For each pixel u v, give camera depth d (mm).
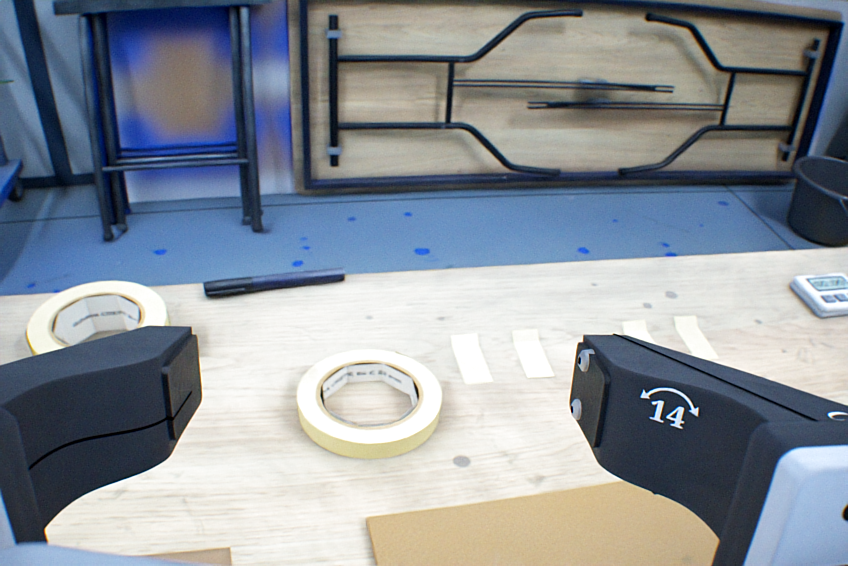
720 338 672
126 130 1999
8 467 60
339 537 472
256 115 2053
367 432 524
